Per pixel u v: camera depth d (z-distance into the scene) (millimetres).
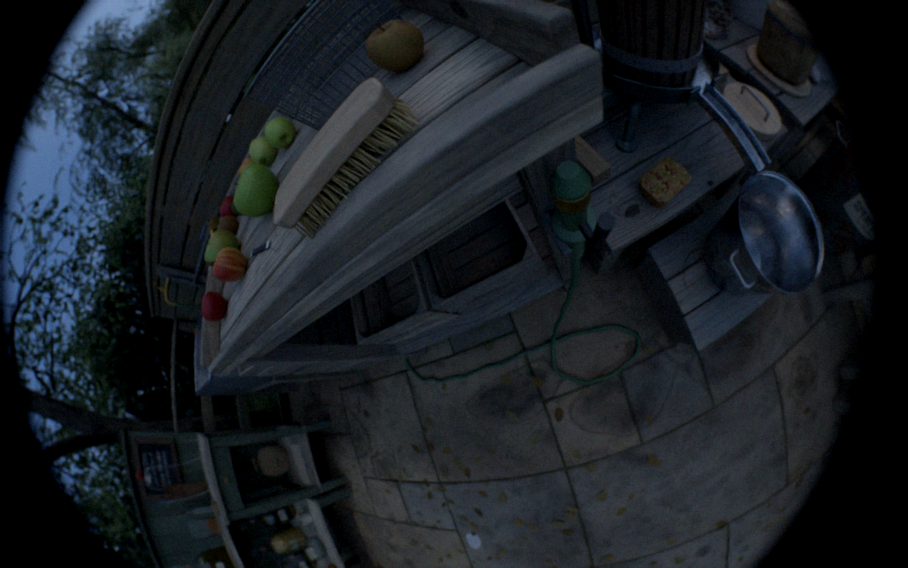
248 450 1109
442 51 200
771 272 245
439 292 754
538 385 789
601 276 767
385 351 877
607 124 478
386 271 290
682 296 429
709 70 219
